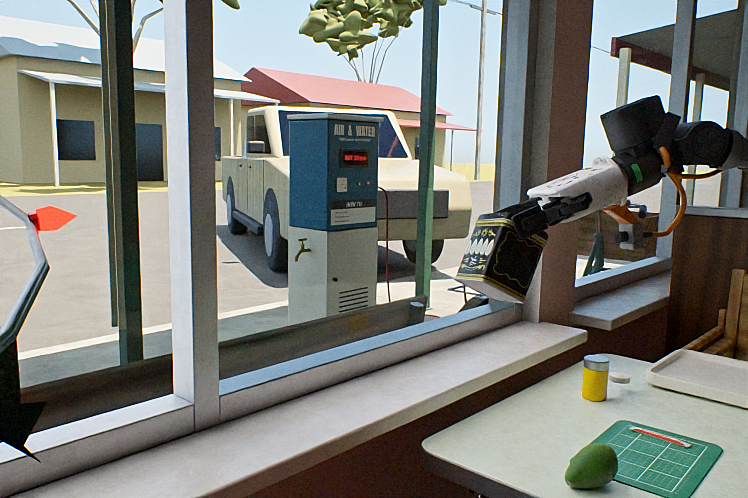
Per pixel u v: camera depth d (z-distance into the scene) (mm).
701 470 1012
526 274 843
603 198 839
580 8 1637
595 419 1208
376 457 1237
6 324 122
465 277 853
